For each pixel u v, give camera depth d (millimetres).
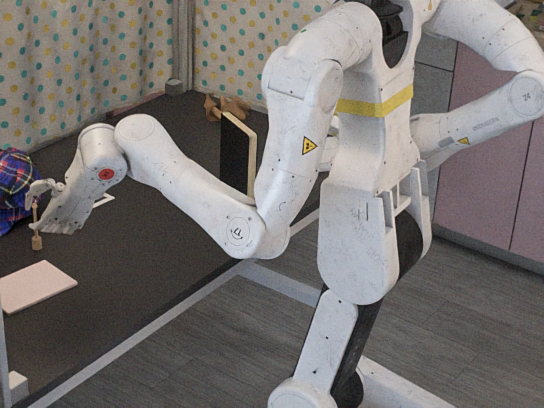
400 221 1939
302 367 2122
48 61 2557
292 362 3030
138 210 2342
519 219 3415
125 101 2853
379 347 3115
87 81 2698
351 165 1837
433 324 3235
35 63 2525
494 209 3459
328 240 1906
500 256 3598
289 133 1592
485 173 3428
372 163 1820
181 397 2867
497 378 3007
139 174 1798
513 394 2944
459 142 1968
